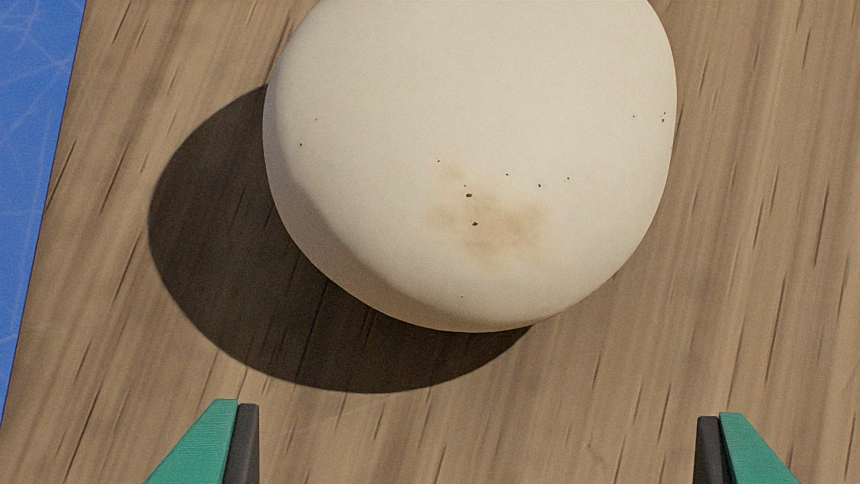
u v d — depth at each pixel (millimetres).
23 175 315
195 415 294
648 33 283
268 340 301
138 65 329
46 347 301
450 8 276
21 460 290
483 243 267
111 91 326
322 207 273
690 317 302
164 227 312
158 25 334
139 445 291
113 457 290
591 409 294
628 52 278
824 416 292
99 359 299
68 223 313
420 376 297
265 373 298
